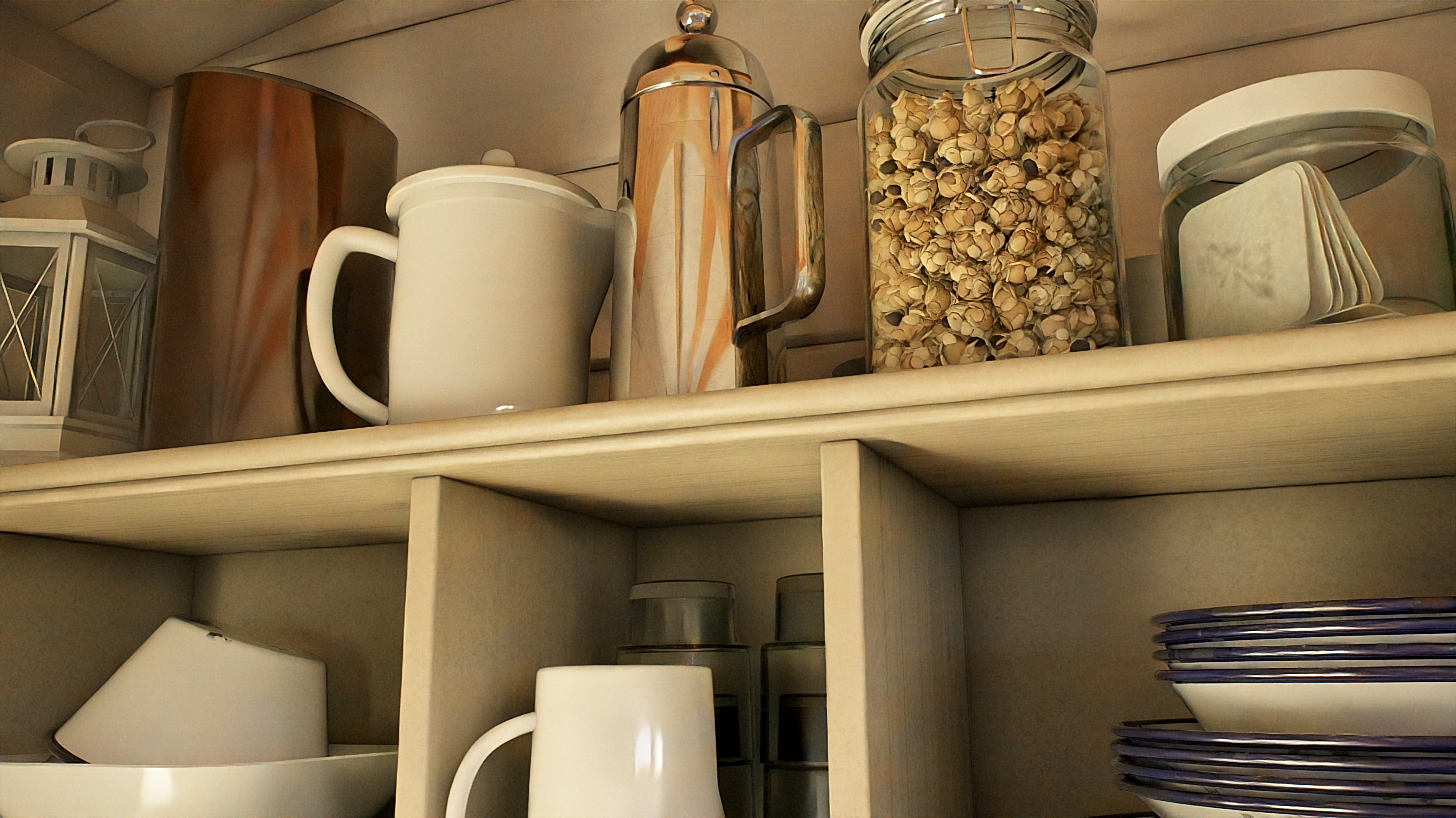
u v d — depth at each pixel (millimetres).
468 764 516
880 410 452
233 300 620
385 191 691
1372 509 579
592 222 605
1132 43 684
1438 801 348
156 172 964
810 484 578
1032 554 634
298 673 667
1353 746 356
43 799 597
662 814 496
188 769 565
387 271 691
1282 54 651
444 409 551
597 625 666
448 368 554
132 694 633
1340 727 383
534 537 612
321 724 682
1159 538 612
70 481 595
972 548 647
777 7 777
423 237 575
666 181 557
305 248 637
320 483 562
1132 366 412
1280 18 656
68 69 913
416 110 874
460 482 556
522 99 840
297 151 645
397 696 764
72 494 602
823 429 460
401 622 774
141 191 966
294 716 659
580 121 818
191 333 619
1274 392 404
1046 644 623
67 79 912
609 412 485
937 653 568
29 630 726
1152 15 683
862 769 444
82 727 630
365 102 894
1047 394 430
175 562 833
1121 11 690
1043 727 615
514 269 567
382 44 899
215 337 616
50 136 893
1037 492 608
